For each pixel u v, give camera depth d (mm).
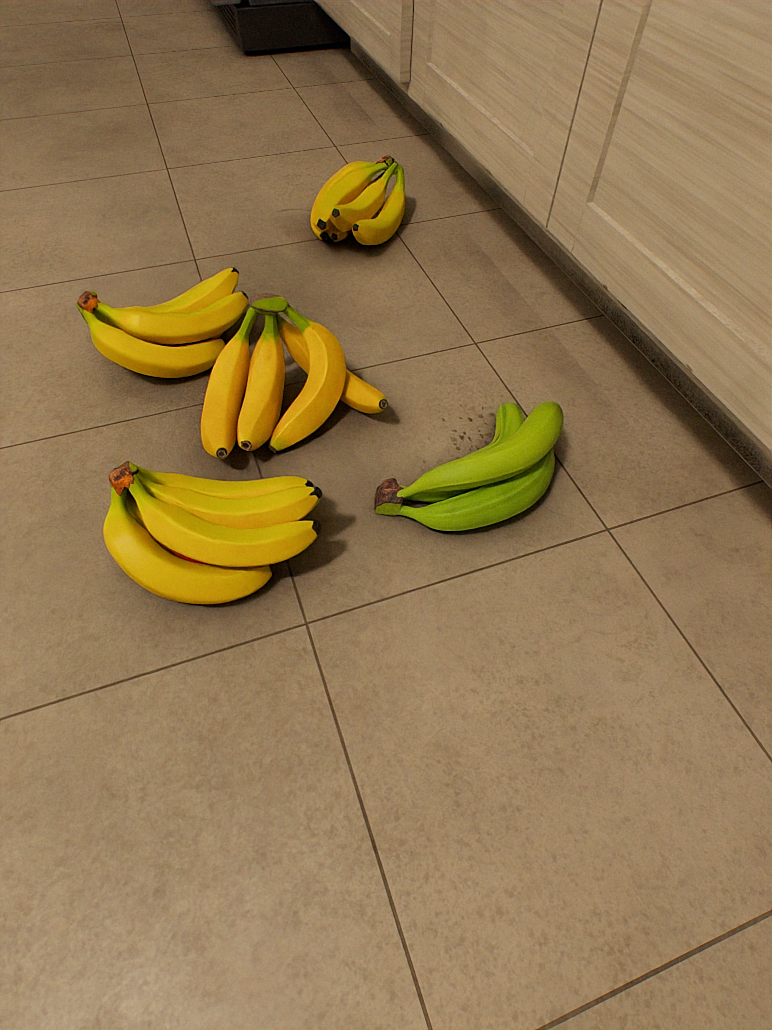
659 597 526
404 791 427
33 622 502
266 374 619
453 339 742
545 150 633
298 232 891
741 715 464
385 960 368
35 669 477
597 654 492
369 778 432
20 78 1250
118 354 632
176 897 386
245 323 615
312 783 429
